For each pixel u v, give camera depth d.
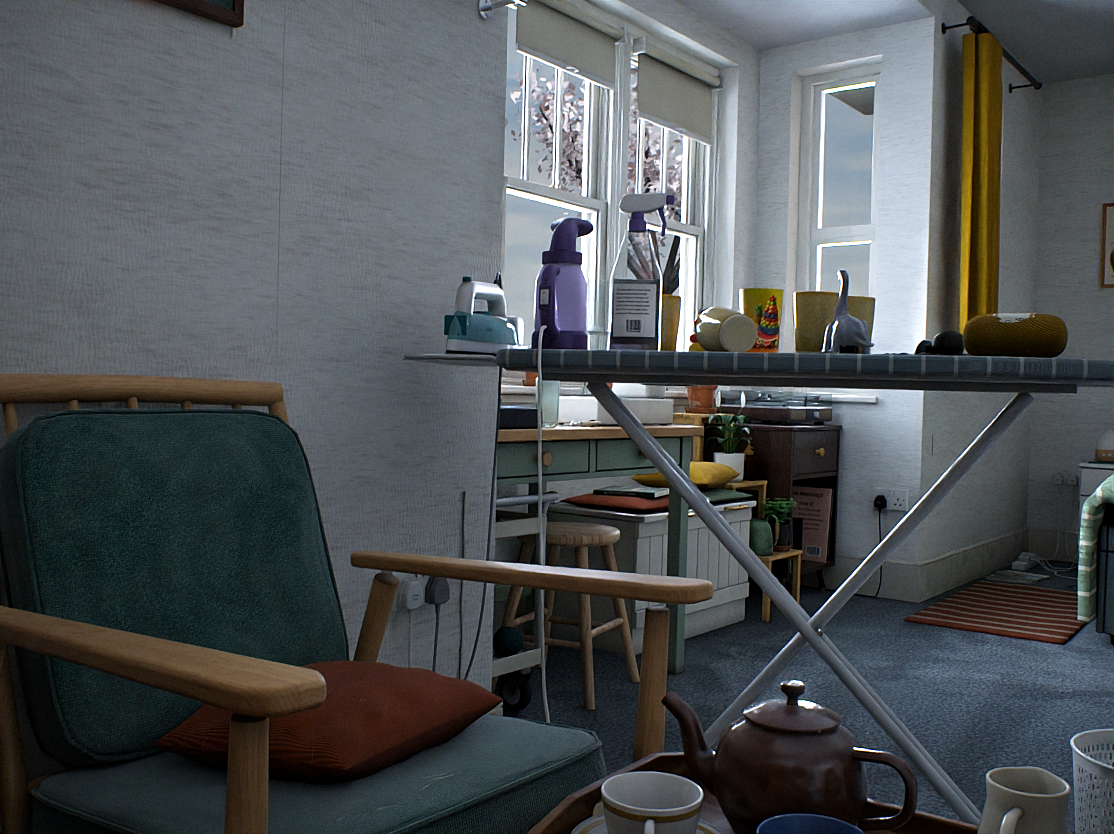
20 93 1.406
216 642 1.360
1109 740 1.734
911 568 4.250
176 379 1.550
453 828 1.024
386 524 1.964
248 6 1.684
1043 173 5.516
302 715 1.136
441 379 2.065
